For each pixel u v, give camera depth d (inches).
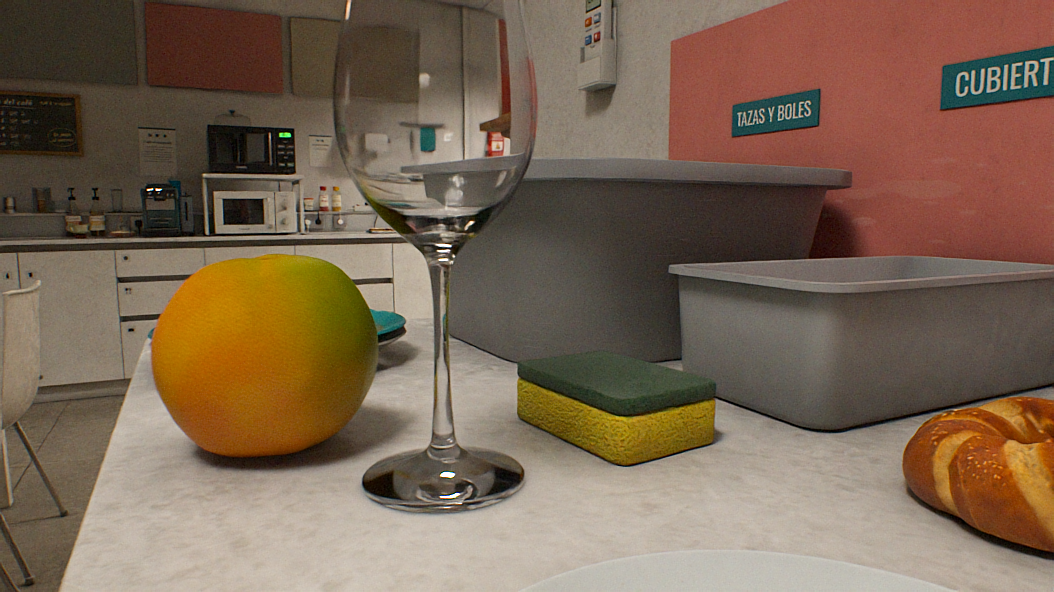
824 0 25.14
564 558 8.85
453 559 8.82
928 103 21.82
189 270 149.70
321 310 11.81
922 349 14.57
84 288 140.85
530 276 18.96
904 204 22.82
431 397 16.61
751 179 19.32
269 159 156.33
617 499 10.69
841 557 8.81
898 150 22.89
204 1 165.37
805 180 20.36
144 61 161.07
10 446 114.07
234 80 169.33
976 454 9.41
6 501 89.95
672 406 12.56
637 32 36.04
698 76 31.65
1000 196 19.99
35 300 77.40
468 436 13.72
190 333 11.13
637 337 19.75
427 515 10.12
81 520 86.76
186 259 149.17
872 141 23.76
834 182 21.03
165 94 163.95
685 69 32.44
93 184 159.26
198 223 164.70
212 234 166.35
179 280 150.72
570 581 7.13
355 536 9.44
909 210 22.67
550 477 11.59
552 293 18.88
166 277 149.46
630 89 36.92
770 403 14.72
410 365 20.08
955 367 15.24
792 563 7.47
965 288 14.91
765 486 11.17
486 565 8.67
